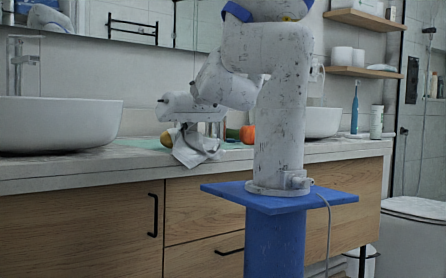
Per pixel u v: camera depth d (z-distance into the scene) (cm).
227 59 80.1
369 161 177.9
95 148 115.2
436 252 204.4
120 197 102.5
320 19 224.5
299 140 79.0
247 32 78.3
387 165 248.0
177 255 115.4
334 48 222.6
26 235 88.7
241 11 80.4
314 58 222.6
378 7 239.2
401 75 253.1
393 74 246.7
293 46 75.7
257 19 83.9
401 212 209.2
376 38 263.0
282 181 77.7
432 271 208.5
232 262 129.5
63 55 137.6
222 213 125.0
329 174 159.5
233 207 127.8
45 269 92.0
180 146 111.6
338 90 240.9
